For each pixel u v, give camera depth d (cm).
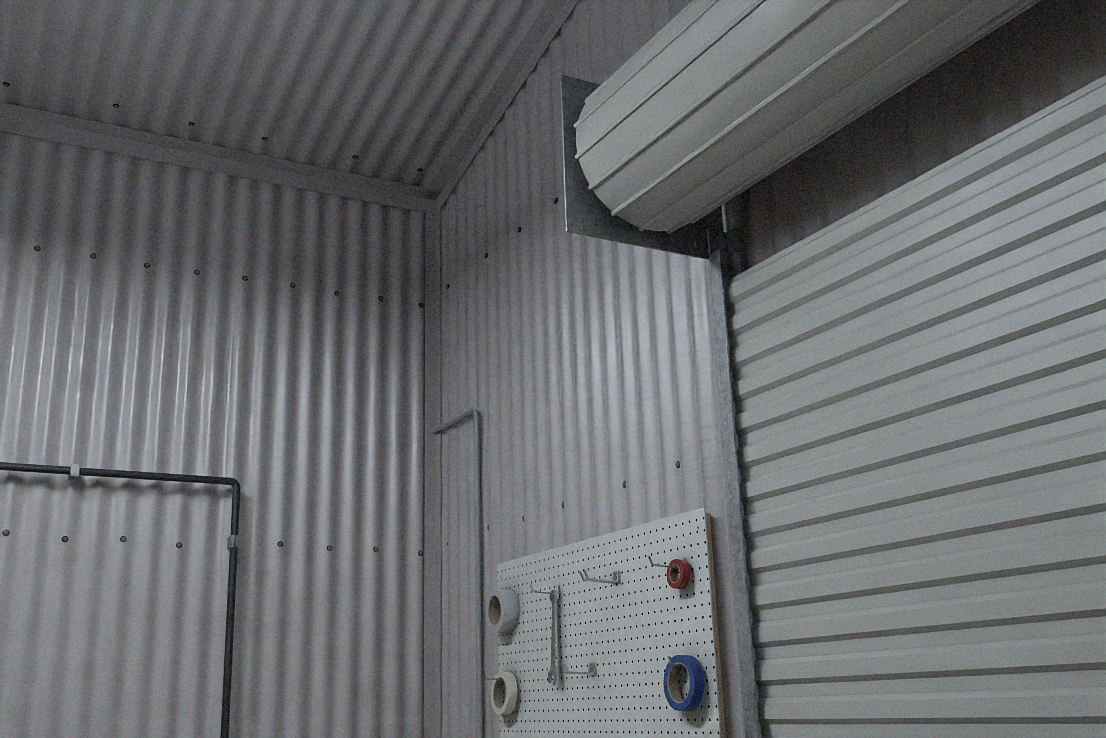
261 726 328.3
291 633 339.6
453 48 342.2
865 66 175.5
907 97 202.6
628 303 281.9
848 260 205.2
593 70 310.2
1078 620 157.3
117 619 316.1
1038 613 161.8
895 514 189.5
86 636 311.1
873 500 192.9
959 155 186.2
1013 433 170.5
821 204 222.3
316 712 336.5
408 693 352.1
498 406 342.5
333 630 345.7
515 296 339.7
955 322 182.9
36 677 304.0
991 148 179.1
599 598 270.7
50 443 320.4
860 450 197.0
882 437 194.2
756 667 214.7
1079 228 164.4
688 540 241.6
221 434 345.9
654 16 284.4
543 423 314.3
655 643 247.9
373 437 368.4
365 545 358.2
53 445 321.2
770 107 189.3
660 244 237.4
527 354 327.4
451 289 383.6
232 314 357.8
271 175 375.4
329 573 348.7
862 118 214.5
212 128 356.8
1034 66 180.0
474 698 331.7
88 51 323.5
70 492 319.1
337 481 359.2
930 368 186.3
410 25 331.8
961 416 179.6
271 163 374.2
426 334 387.3
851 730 192.7
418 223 398.5
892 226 197.9
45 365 326.1
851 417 199.9
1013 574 167.3
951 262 183.7
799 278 218.4
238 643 331.5
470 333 364.9
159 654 320.2
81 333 332.7
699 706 231.5
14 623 304.8
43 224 335.7
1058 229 167.4
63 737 303.2
